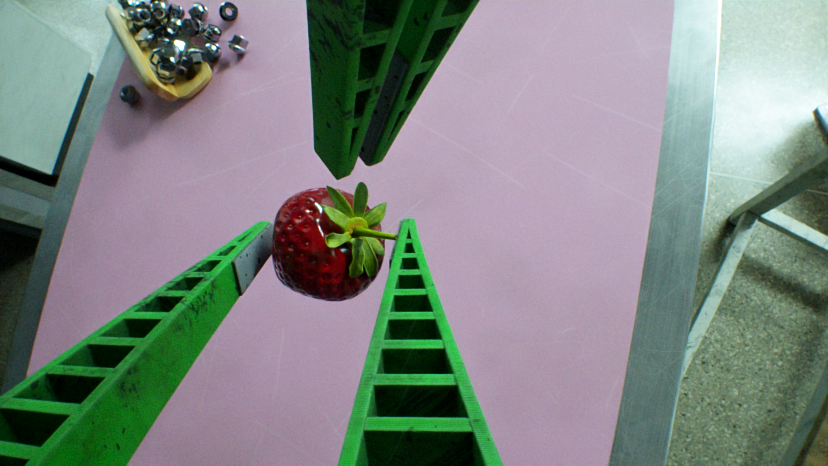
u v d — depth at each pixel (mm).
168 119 592
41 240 606
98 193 594
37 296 590
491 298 466
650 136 464
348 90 84
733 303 1207
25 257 1736
